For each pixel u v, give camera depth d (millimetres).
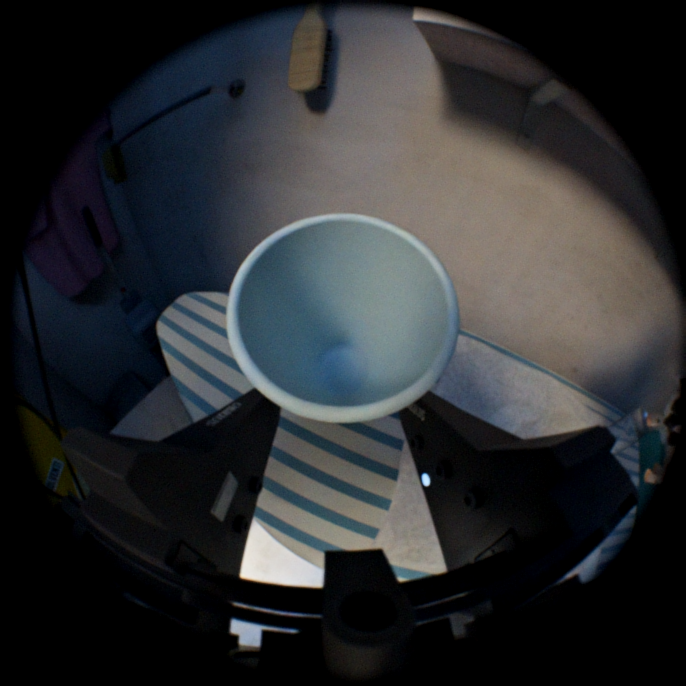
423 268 77
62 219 253
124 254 634
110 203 459
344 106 206
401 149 232
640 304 167
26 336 239
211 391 249
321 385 142
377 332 124
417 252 76
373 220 77
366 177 282
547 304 286
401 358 97
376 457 224
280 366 86
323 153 272
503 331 366
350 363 152
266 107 226
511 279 295
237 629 115
